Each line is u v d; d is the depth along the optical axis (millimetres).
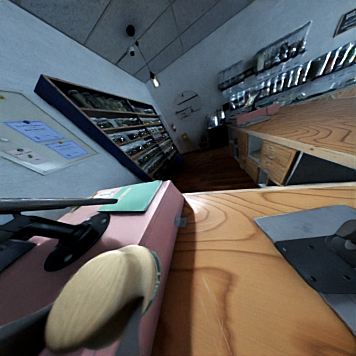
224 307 147
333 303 118
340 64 1730
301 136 505
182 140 3752
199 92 2559
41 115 769
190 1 1249
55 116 850
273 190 291
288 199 252
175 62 2225
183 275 195
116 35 1296
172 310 161
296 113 894
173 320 153
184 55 2123
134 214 230
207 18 1551
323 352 103
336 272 131
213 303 154
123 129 1315
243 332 126
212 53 2036
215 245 220
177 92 2641
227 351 120
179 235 270
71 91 902
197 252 220
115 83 1619
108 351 99
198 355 124
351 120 473
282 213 229
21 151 644
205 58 2104
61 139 838
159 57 1944
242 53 1970
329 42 1719
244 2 1532
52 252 203
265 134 707
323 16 1561
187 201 377
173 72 2357
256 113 1177
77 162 889
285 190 277
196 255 216
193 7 1328
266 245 191
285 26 1678
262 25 1708
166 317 157
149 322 144
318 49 1789
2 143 594
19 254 235
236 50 1955
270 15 1629
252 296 147
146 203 238
